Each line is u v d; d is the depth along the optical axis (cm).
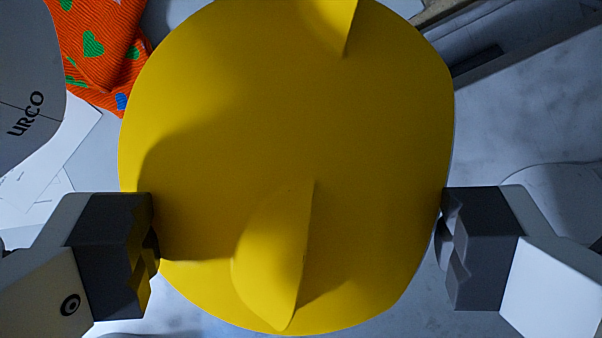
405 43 10.7
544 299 8.8
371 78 9.8
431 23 105.0
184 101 9.9
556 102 59.8
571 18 87.7
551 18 88.1
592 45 56.8
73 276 8.9
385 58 10.1
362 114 9.5
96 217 9.3
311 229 9.5
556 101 59.8
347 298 10.5
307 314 10.6
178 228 10.1
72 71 46.0
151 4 44.2
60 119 25.2
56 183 53.1
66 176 52.6
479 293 9.6
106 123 49.6
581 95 59.2
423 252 10.7
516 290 9.3
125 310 9.5
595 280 7.9
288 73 9.5
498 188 10.0
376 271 10.2
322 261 9.8
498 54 86.1
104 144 50.5
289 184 9.3
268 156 9.3
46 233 8.9
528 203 9.6
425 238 10.6
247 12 10.4
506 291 9.5
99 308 9.5
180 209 9.9
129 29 43.2
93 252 8.8
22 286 8.0
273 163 9.3
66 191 53.3
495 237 8.9
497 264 9.2
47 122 24.8
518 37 89.9
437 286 72.5
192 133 9.7
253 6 10.6
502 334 74.6
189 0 43.7
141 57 44.8
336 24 9.6
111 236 8.9
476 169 64.4
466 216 9.3
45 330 8.7
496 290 9.6
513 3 87.7
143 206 9.7
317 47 9.8
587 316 8.2
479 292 9.6
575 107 59.8
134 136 10.7
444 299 73.3
